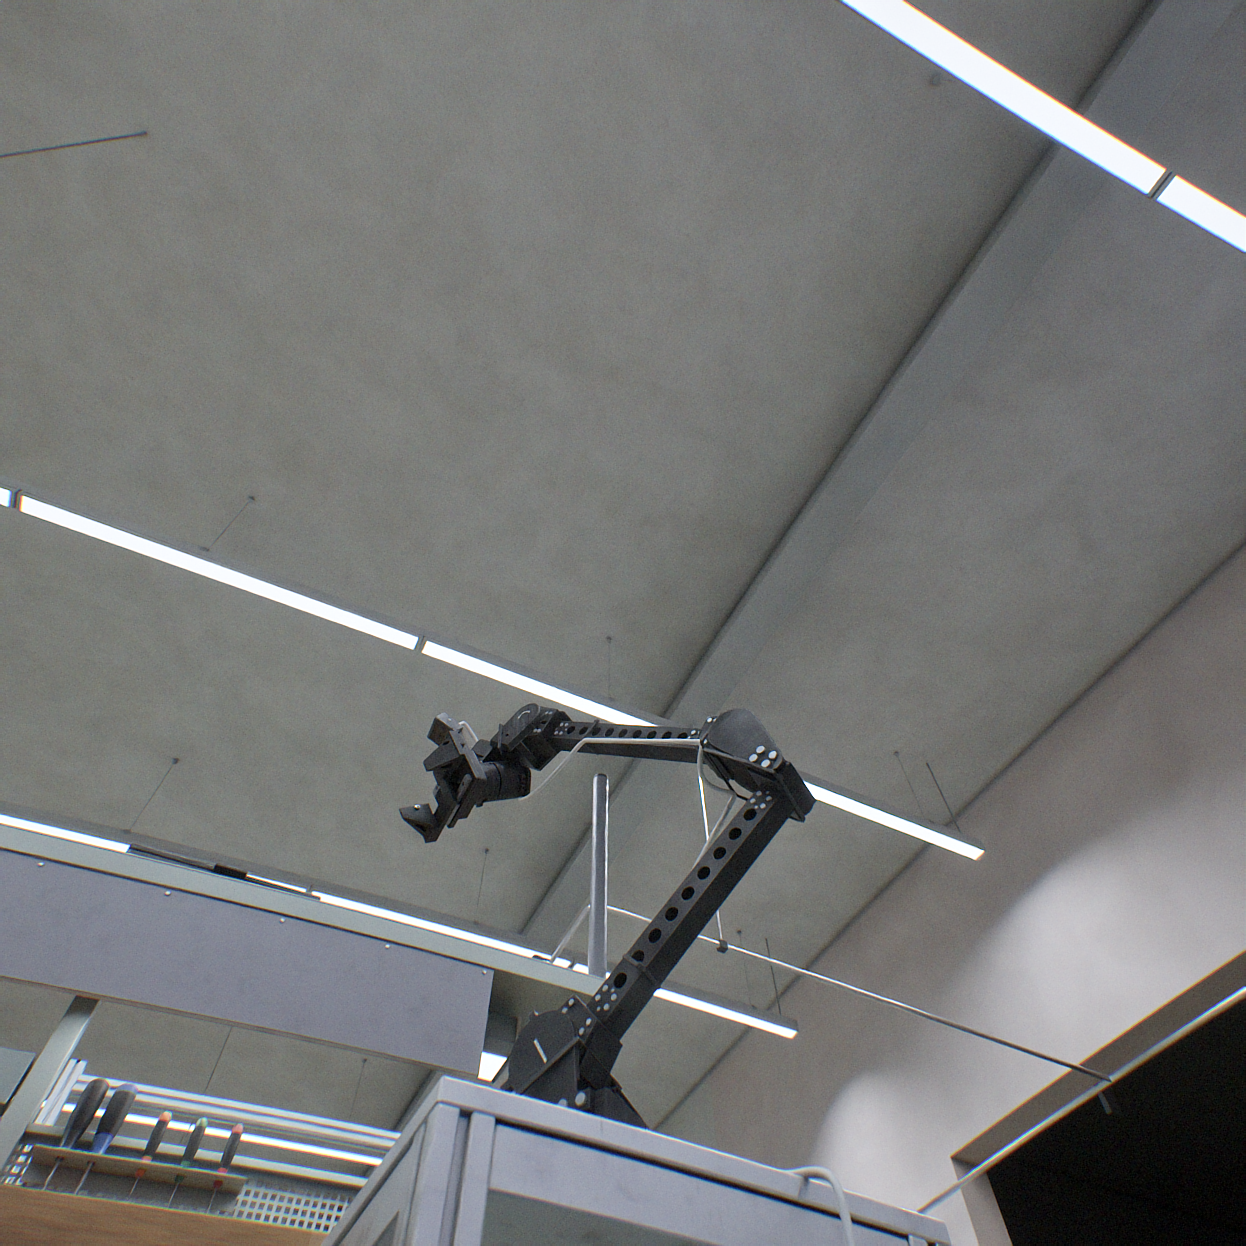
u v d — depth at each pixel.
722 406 3.606
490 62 2.956
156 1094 2.680
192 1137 1.493
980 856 4.295
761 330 3.437
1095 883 4.040
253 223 3.222
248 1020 1.445
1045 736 4.611
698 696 4.107
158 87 3.003
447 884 5.299
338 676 4.390
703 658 4.320
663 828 5.050
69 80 2.998
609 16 2.893
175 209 3.201
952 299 3.327
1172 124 3.098
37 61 2.971
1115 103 2.796
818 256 3.292
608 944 5.647
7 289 3.358
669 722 3.886
